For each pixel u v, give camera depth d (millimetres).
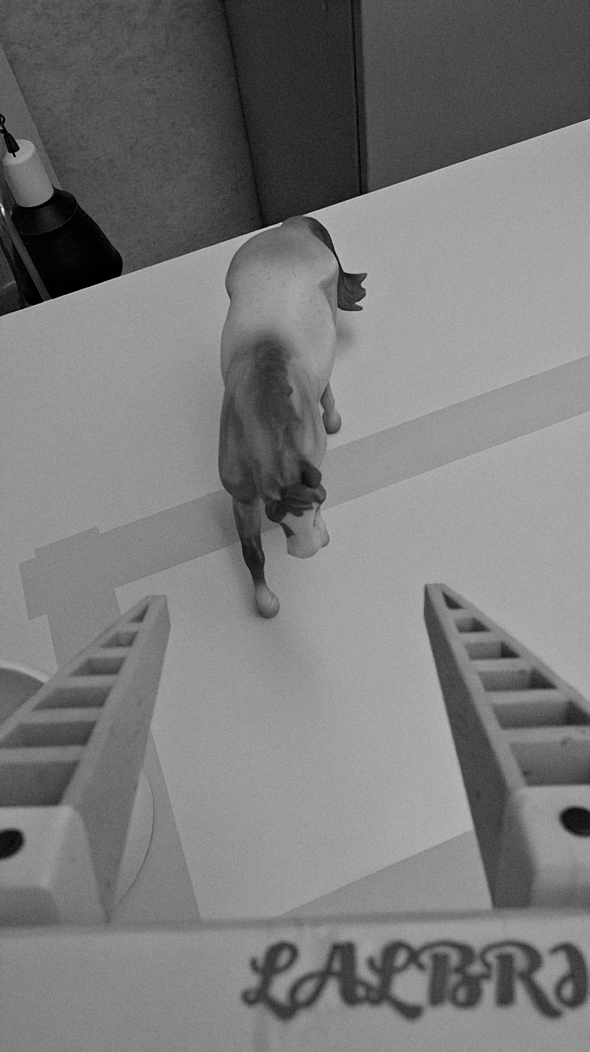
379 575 373
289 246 319
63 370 474
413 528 385
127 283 513
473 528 381
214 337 475
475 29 618
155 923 79
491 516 384
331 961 73
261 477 236
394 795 317
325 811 317
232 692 349
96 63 925
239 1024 68
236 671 354
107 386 463
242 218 1173
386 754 326
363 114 644
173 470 422
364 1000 69
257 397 247
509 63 654
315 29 668
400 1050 66
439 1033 67
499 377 432
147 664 139
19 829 93
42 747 109
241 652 359
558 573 363
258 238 331
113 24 899
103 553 397
